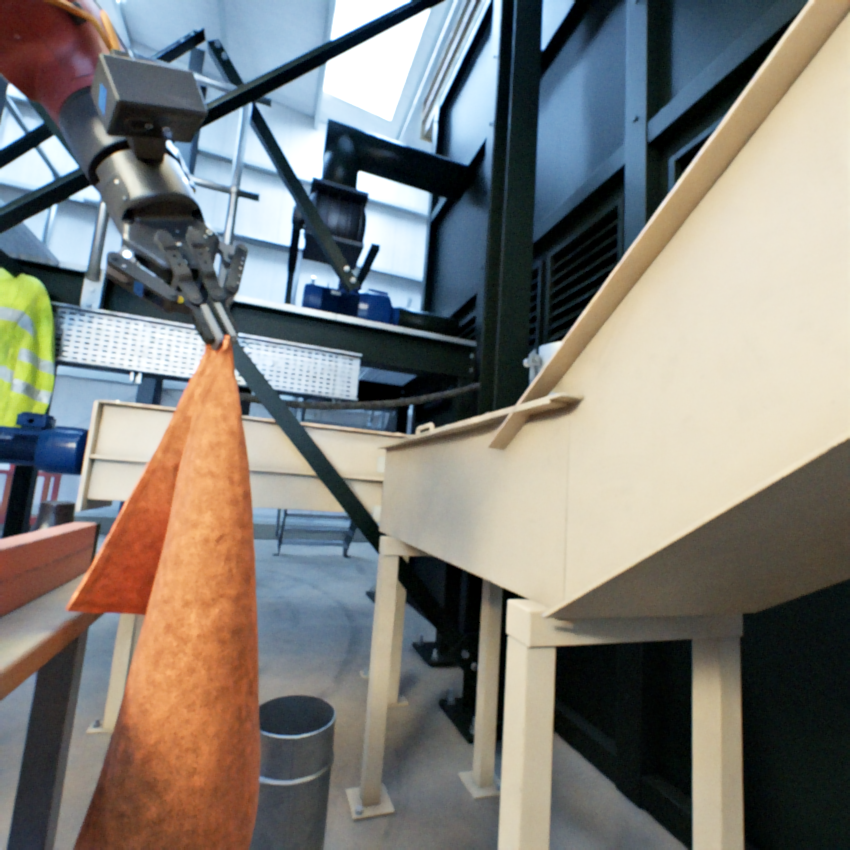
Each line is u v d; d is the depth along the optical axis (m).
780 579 0.569
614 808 1.325
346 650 2.429
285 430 1.630
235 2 6.017
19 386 1.752
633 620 0.663
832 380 0.340
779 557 0.494
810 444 0.350
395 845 1.128
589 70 2.097
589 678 1.669
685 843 1.191
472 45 3.588
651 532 0.482
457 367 2.638
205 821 0.320
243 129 2.226
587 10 2.167
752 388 0.397
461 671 2.259
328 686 1.983
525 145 2.018
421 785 1.364
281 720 0.849
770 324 0.388
